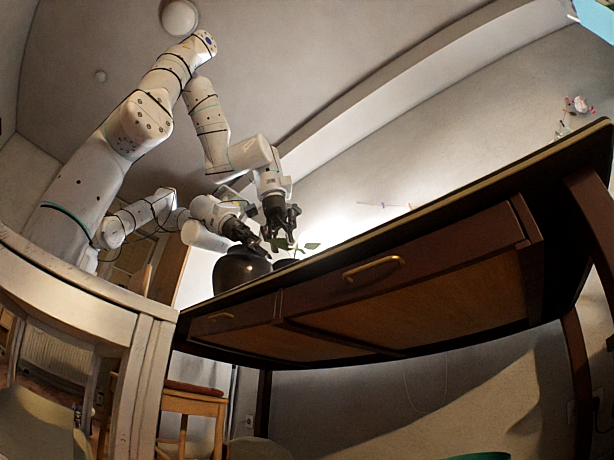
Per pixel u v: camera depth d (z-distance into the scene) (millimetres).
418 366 931
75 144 2243
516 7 1006
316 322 552
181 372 1370
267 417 1228
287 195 879
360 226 1548
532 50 1129
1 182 1669
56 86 1626
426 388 862
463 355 833
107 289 201
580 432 339
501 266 337
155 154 2446
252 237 783
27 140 2044
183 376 1367
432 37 1481
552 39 1022
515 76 1174
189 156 2483
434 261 359
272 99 2001
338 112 1854
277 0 1371
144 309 221
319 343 734
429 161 1397
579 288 402
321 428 1056
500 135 1123
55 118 1919
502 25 1129
